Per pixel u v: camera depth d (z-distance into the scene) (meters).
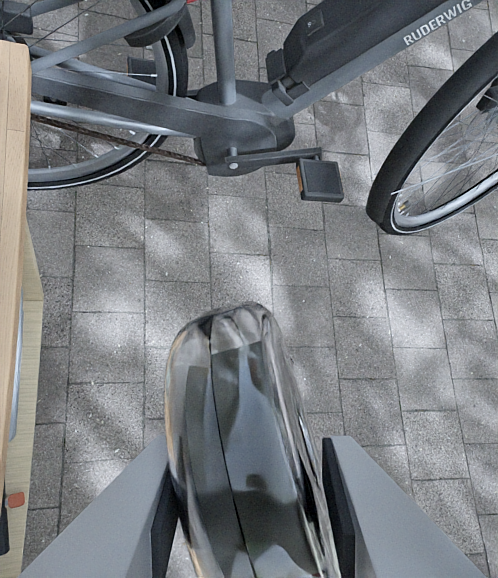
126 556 0.086
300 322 1.404
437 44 1.808
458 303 1.555
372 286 1.494
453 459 1.414
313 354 1.389
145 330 1.287
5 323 0.413
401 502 0.100
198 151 1.165
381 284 1.504
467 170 1.700
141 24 0.864
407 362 1.457
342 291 1.464
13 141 0.454
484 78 0.994
